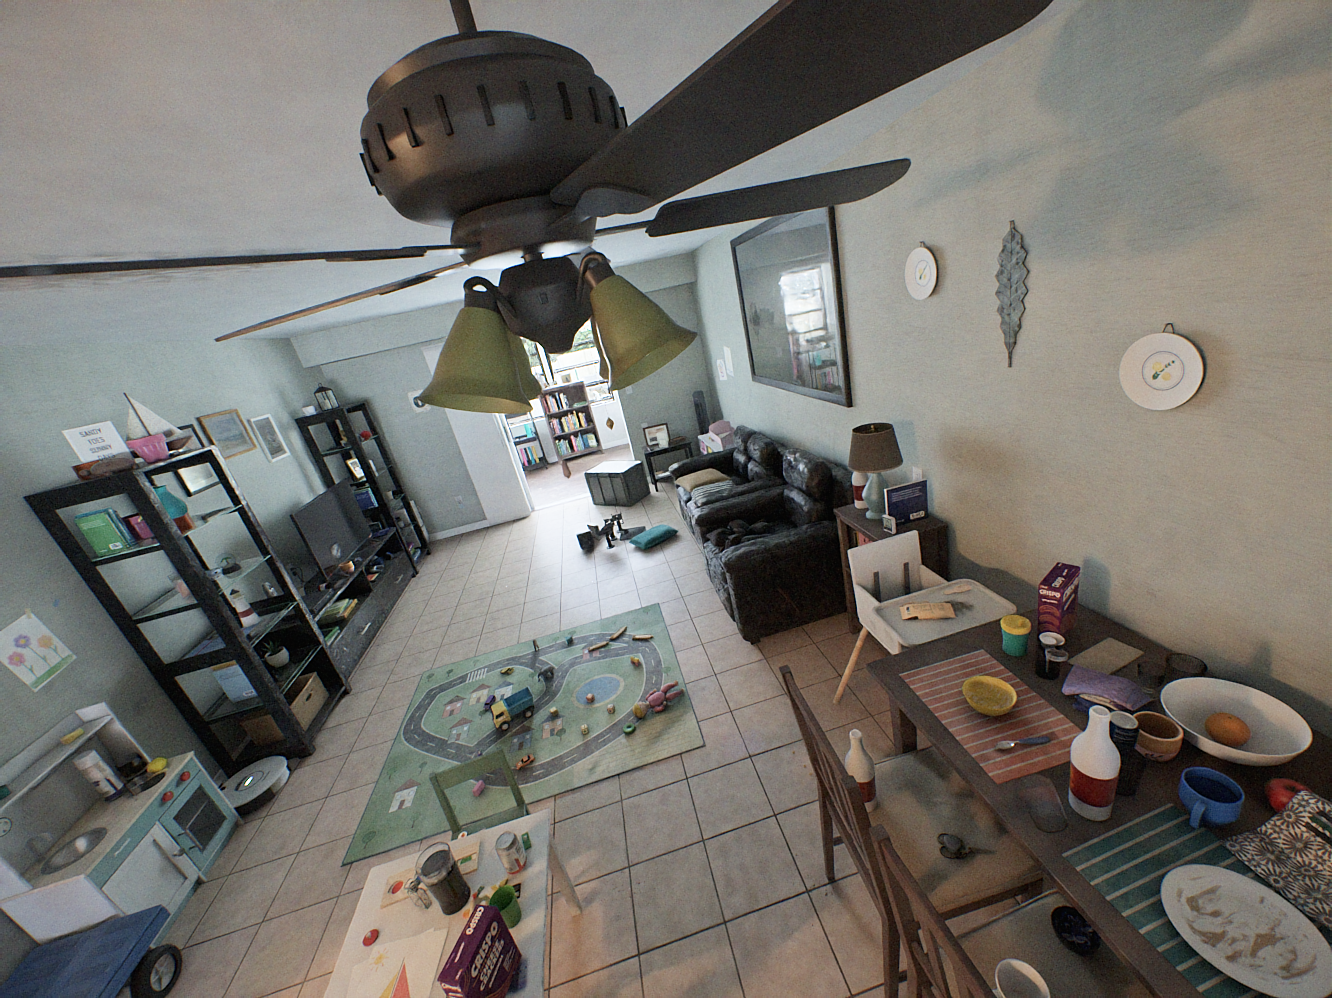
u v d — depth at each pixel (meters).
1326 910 0.895
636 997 1.617
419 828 2.370
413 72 0.555
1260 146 1.046
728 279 4.470
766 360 4.071
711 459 4.728
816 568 2.952
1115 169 1.314
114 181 1.092
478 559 5.292
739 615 2.973
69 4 0.626
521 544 5.429
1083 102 1.344
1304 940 0.868
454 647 3.791
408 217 0.689
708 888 1.872
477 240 0.655
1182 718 1.279
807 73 0.338
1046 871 1.065
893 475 2.734
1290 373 1.095
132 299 2.118
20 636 2.175
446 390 0.610
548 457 8.585
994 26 0.299
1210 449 1.277
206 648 2.878
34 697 2.166
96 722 2.282
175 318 2.720
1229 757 1.134
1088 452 1.600
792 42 0.306
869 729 2.363
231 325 3.378
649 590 3.966
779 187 0.779
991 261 1.759
